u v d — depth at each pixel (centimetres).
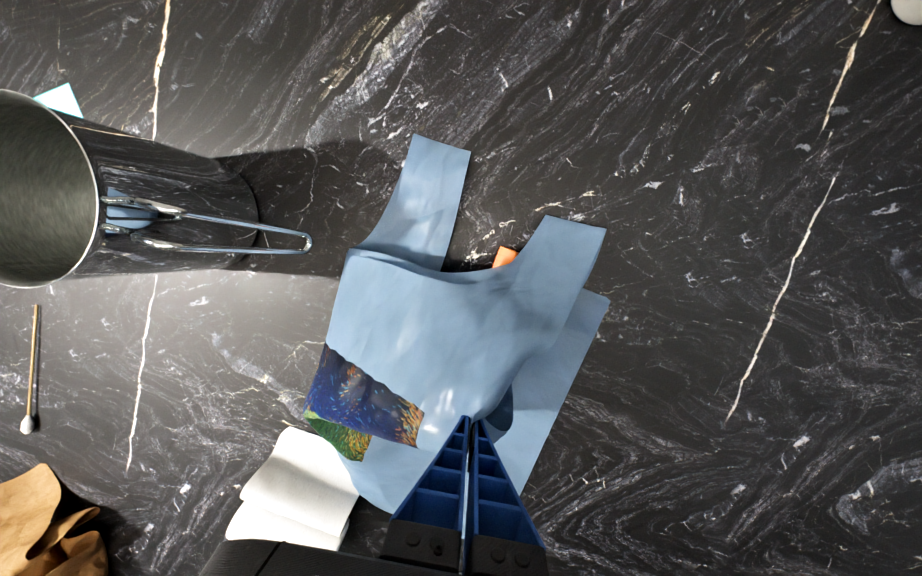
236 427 36.2
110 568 40.0
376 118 30.8
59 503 39.3
